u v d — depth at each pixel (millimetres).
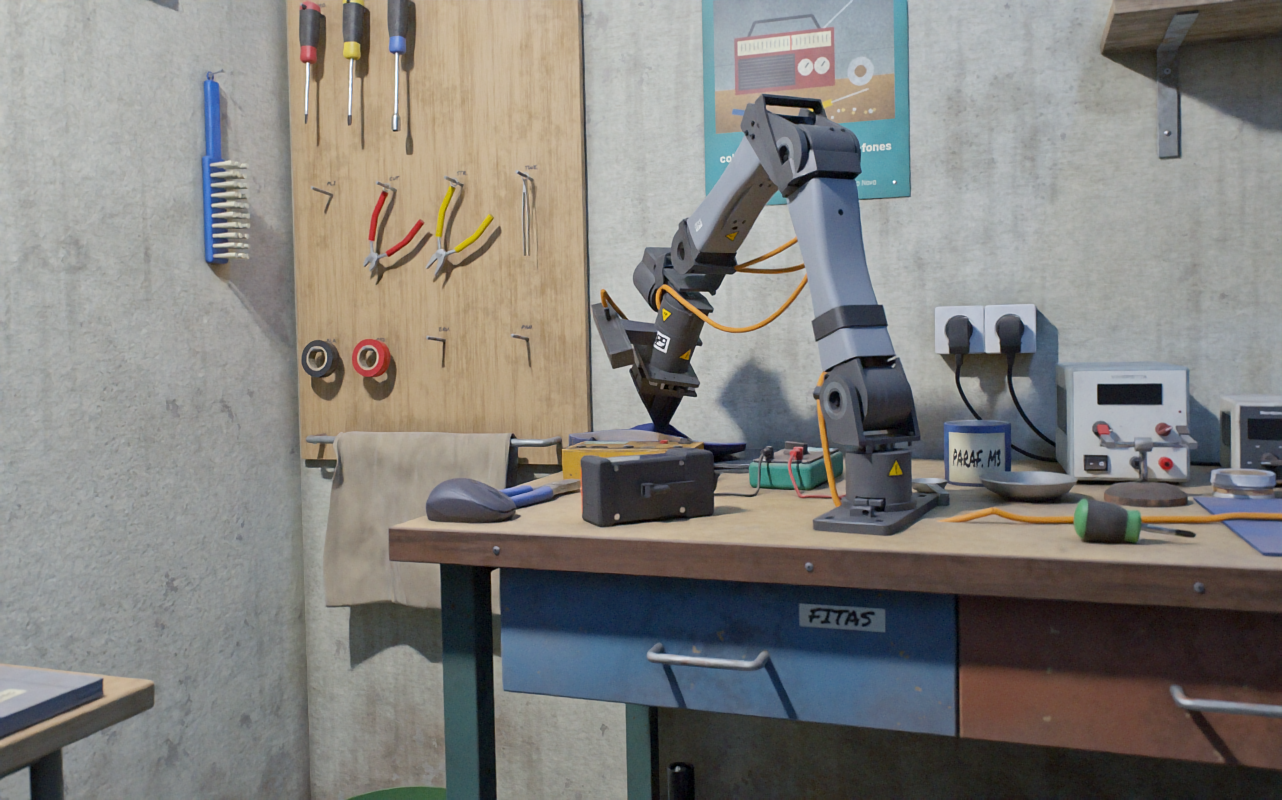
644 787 1594
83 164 1446
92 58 1462
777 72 1567
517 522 1067
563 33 1662
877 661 930
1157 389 1197
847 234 1096
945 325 1466
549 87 1673
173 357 1596
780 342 1582
